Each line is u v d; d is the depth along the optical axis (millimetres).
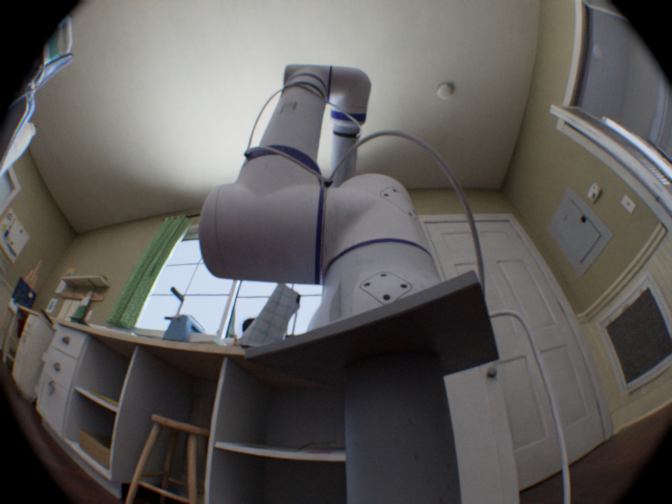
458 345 206
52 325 936
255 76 1522
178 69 1347
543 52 1119
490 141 1938
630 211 782
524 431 852
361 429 175
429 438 154
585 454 622
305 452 609
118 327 1383
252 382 925
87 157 1700
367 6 1150
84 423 553
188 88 1495
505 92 1558
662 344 466
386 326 164
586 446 645
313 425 993
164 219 2194
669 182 421
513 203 2130
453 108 1738
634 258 778
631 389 629
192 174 2137
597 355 1000
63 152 1519
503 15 1035
